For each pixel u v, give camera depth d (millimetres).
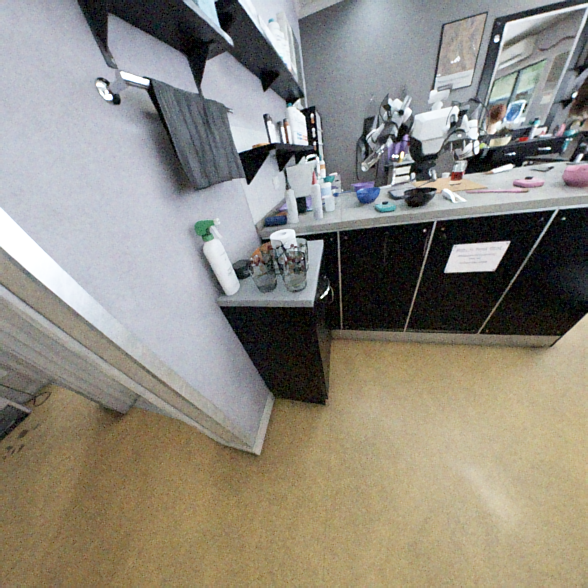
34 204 249
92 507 823
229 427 685
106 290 335
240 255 798
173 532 721
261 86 1041
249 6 600
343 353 1259
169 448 985
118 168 355
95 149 318
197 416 650
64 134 278
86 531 755
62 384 1053
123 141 363
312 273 644
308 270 666
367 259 912
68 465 991
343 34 2106
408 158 2449
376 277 965
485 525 591
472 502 640
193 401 525
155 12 356
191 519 746
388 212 800
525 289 828
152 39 415
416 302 1009
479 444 762
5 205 223
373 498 704
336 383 1105
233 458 900
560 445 697
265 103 1096
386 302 1054
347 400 1017
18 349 778
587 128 788
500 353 1042
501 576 504
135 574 639
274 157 1223
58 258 274
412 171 1537
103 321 328
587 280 741
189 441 997
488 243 745
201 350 565
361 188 1119
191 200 539
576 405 781
